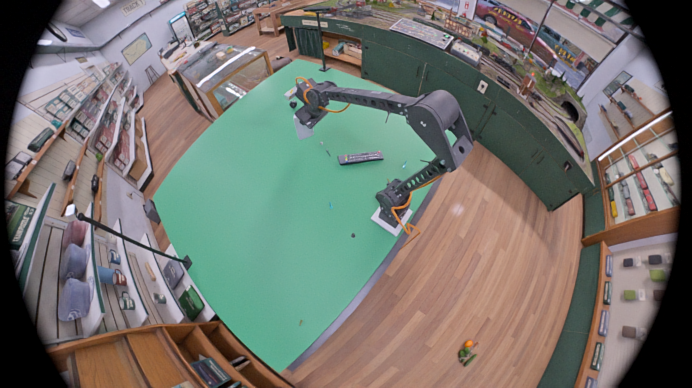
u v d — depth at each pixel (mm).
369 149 987
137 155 1727
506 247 1415
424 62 1632
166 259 1371
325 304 703
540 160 1288
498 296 1229
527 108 1108
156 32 2650
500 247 1425
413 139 1006
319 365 1124
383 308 1324
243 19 3944
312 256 787
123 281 548
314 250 797
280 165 973
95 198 710
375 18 1794
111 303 428
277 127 1083
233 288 727
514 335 988
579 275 980
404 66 1836
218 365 746
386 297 1360
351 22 1723
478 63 1369
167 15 2533
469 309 1232
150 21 2197
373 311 1319
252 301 705
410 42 1540
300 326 663
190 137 2184
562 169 1064
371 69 2167
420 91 1963
